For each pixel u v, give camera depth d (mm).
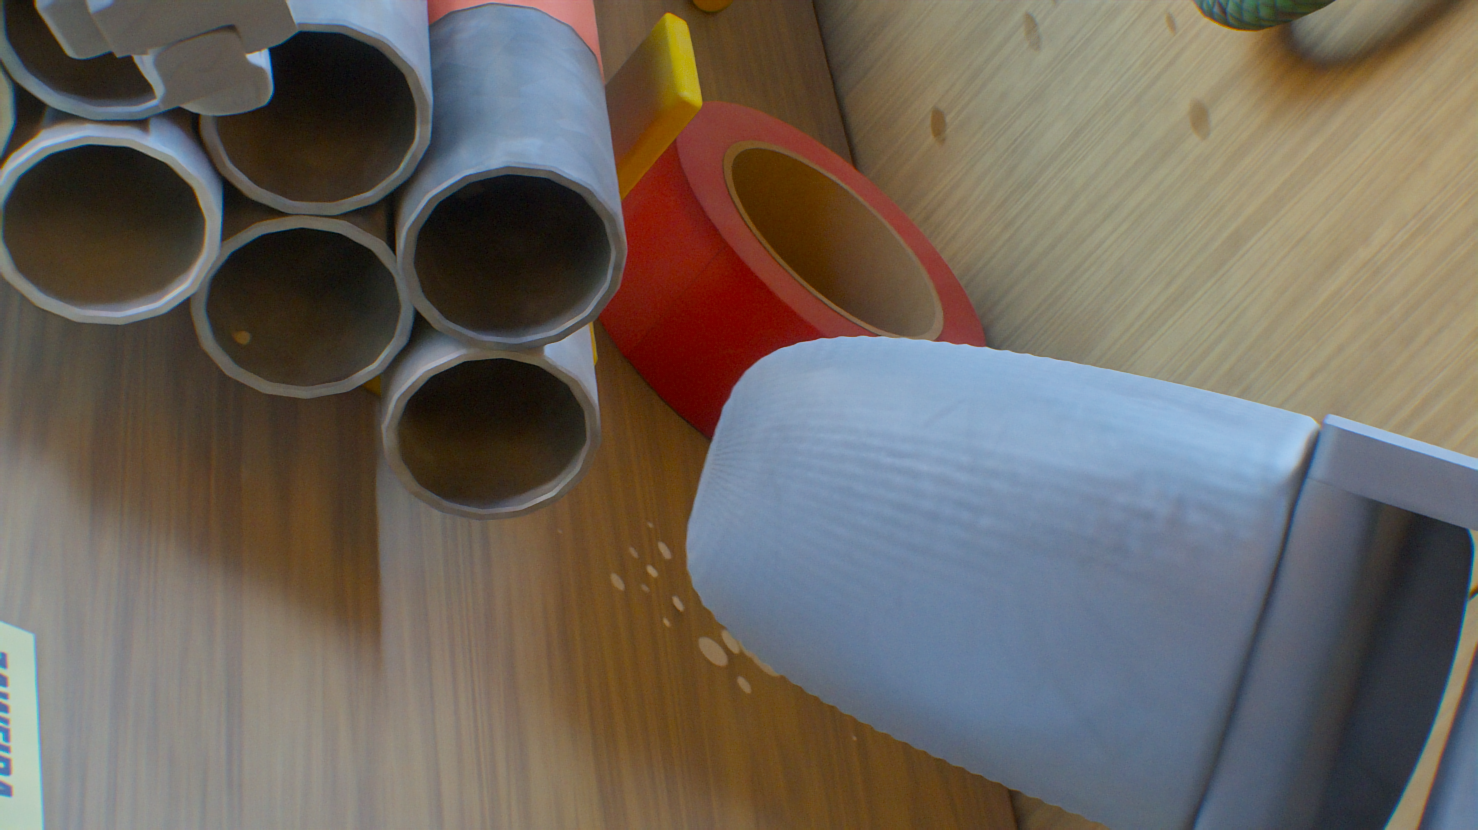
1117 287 999
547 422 767
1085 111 1062
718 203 947
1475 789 165
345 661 758
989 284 1062
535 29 738
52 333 776
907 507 177
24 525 717
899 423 179
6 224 699
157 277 714
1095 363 989
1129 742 174
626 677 831
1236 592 172
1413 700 185
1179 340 958
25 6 688
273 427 808
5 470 727
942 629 177
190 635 728
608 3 1129
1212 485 173
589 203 701
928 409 178
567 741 794
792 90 1181
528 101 713
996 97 1115
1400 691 184
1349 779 185
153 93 682
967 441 177
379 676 763
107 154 754
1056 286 1028
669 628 862
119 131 681
